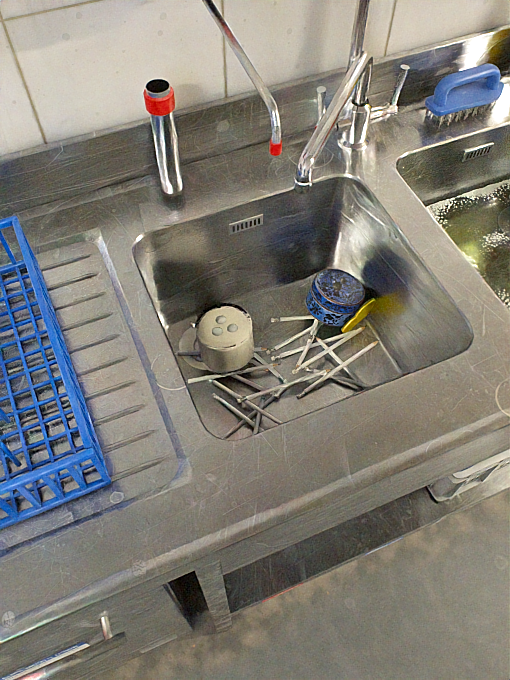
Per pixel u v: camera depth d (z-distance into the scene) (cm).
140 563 68.4
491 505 162.3
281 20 91.7
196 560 68.5
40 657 98.3
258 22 90.4
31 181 94.7
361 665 141.5
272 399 107.0
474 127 110.2
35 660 98.6
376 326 114.5
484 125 110.5
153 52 87.6
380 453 75.6
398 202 99.7
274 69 98.2
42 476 64.5
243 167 104.3
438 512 141.4
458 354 84.1
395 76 107.6
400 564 154.0
